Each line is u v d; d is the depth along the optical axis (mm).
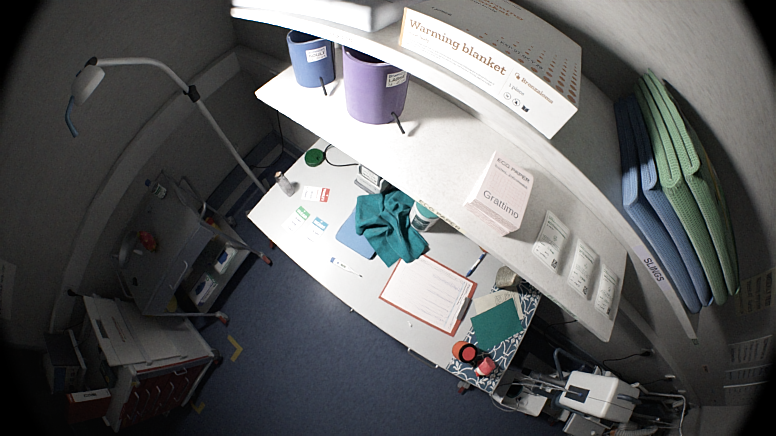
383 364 1473
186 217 832
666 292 171
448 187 477
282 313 1521
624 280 558
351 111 500
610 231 496
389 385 1418
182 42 593
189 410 1055
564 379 678
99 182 512
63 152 254
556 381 698
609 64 238
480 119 559
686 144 97
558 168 210
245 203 1771
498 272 843
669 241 148
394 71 383
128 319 652
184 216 832
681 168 107
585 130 221
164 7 388
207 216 1408
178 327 1079
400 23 251
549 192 508
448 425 1319
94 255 562
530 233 461
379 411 1336
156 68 555
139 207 824
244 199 1751
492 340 767
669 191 116
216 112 1051
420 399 1393
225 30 752
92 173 455
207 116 740
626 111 225
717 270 82
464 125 546
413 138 513
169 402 769
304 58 454
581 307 411
